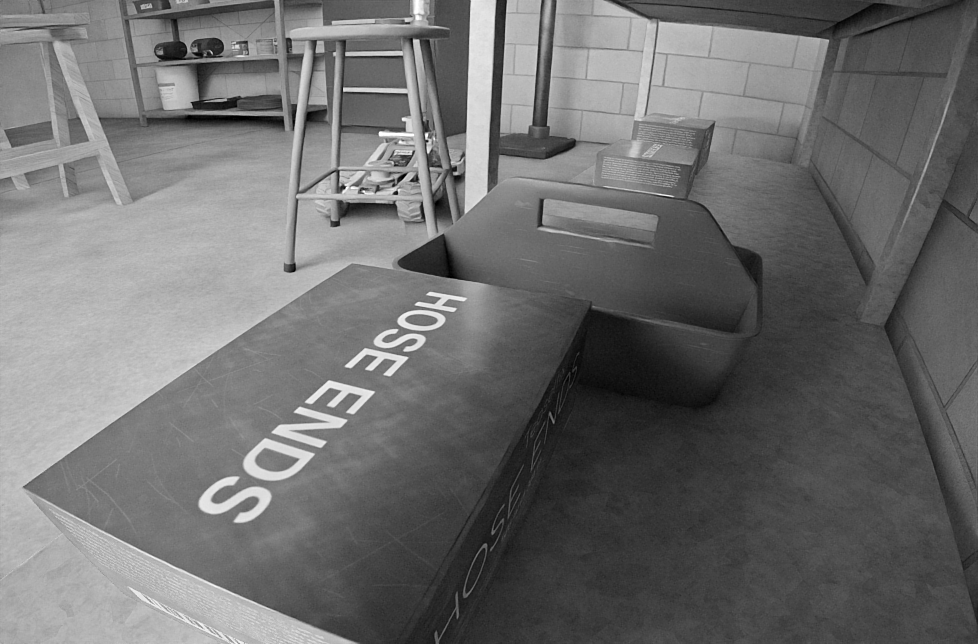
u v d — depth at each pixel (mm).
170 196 1799
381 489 256
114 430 277
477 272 659
